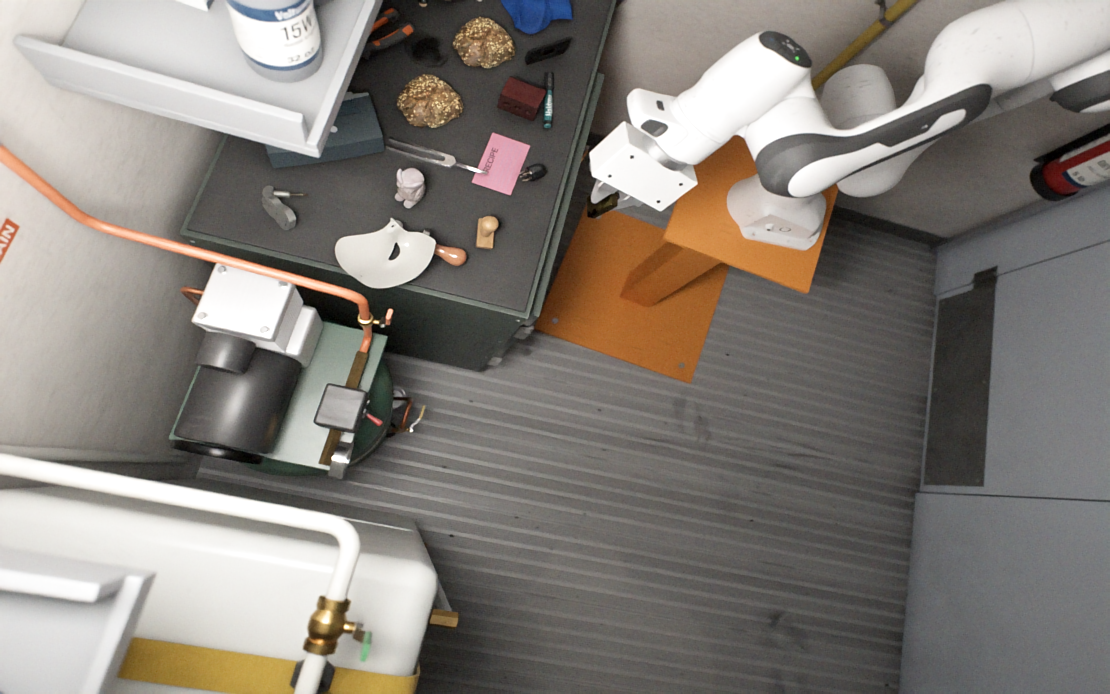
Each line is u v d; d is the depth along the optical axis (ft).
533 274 4.033
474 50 4.192
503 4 4.413
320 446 3.661
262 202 3.715
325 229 3.811
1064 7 2.360
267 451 3.340
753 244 4.627
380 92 4.082
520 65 4.347
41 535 2.491
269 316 2.936
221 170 3.755
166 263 3.775
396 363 6.276
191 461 5.413
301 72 2.450
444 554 5.987
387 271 3.736
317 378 3.739
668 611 6.317
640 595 6.291
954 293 7.536
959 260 7.608
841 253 7.702
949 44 2.478
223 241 3.694
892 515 7.070
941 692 6.171
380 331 5.242
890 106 3.523
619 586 6.264
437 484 6.105
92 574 1.503
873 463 7.163
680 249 5.477
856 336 7.483
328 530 2.303
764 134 2.614
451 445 6.218
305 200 3.823
